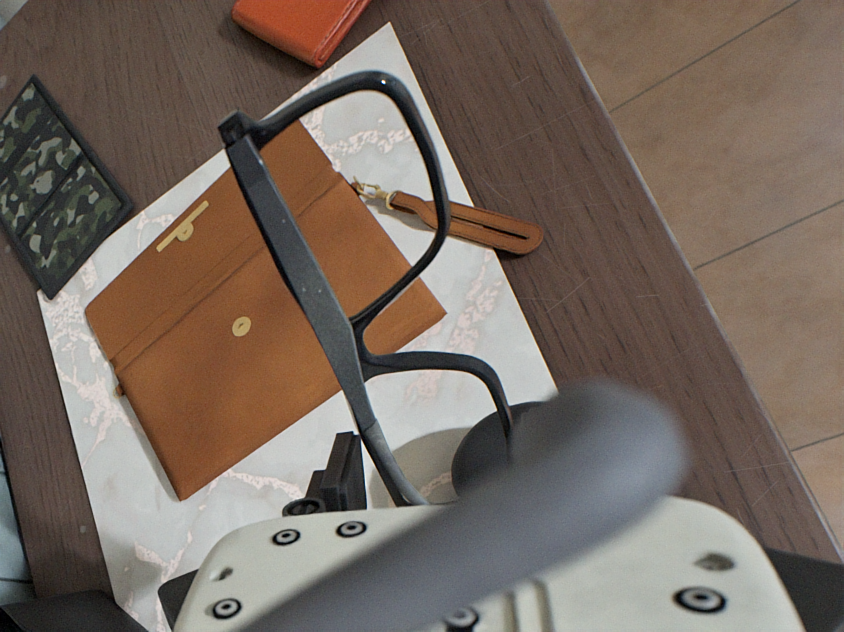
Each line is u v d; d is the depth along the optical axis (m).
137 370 0.423
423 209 0.335
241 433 0.377
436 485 0.329
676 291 0.282
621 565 0.100
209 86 0.420
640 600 0.094
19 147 0.509
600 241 0.298
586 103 0.304
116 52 0.465
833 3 0.824
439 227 0.144
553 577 0.102
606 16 0.959
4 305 0.515
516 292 0.316
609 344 0.294
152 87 0.446
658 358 0.284
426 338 0.335
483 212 0.322
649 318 0.287
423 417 0.334
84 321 0.464
